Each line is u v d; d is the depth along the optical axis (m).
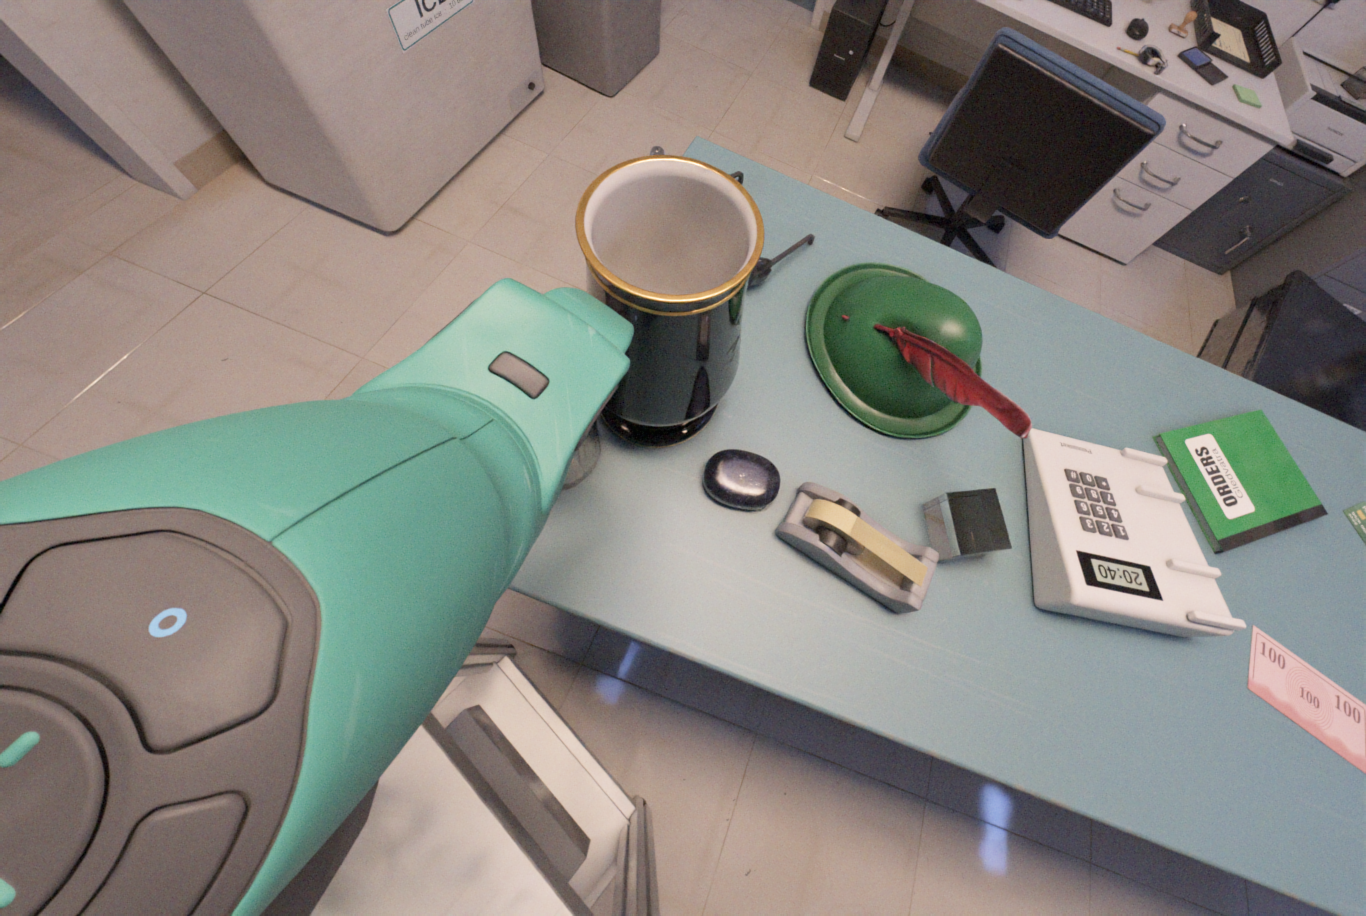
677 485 0.574
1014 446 0.703
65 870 0.069
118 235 1.383
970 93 1.362
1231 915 1.275
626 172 0.394
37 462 1.132
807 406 0.656
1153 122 1.233
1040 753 0.538
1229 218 2.235
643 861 0.772
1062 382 0.774
